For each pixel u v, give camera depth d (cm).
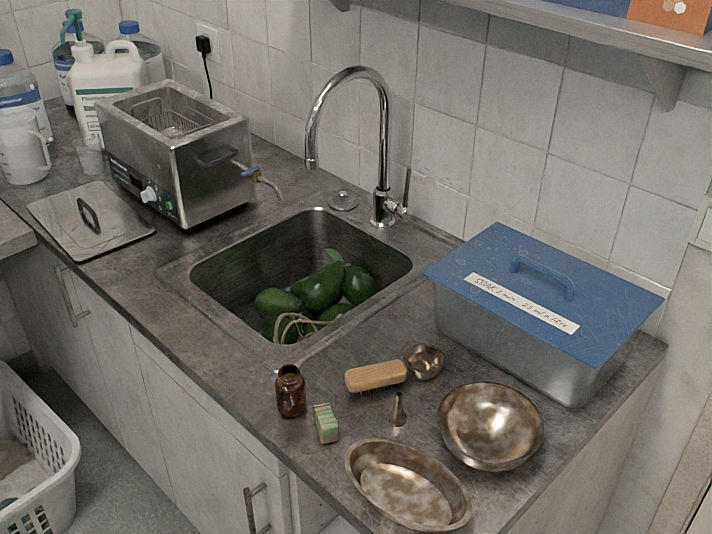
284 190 154.0
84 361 178.1
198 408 127.6
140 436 169.4
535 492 91.2
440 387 106.0
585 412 102.1
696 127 95.8
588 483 115.5
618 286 107.2
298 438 98.0
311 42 146.4
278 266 148.2
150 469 176.9
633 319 100.9
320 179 158.1
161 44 192.2
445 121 128.7
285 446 96.8
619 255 113.9
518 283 107.7
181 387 129.7
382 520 87.5
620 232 111.9
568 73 106.4
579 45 103.1
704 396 114.7
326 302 135.8
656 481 130.5
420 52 125.9
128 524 186.3
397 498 89.8
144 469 181.9
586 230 116.5
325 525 128.5
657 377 120.0
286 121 165.2
